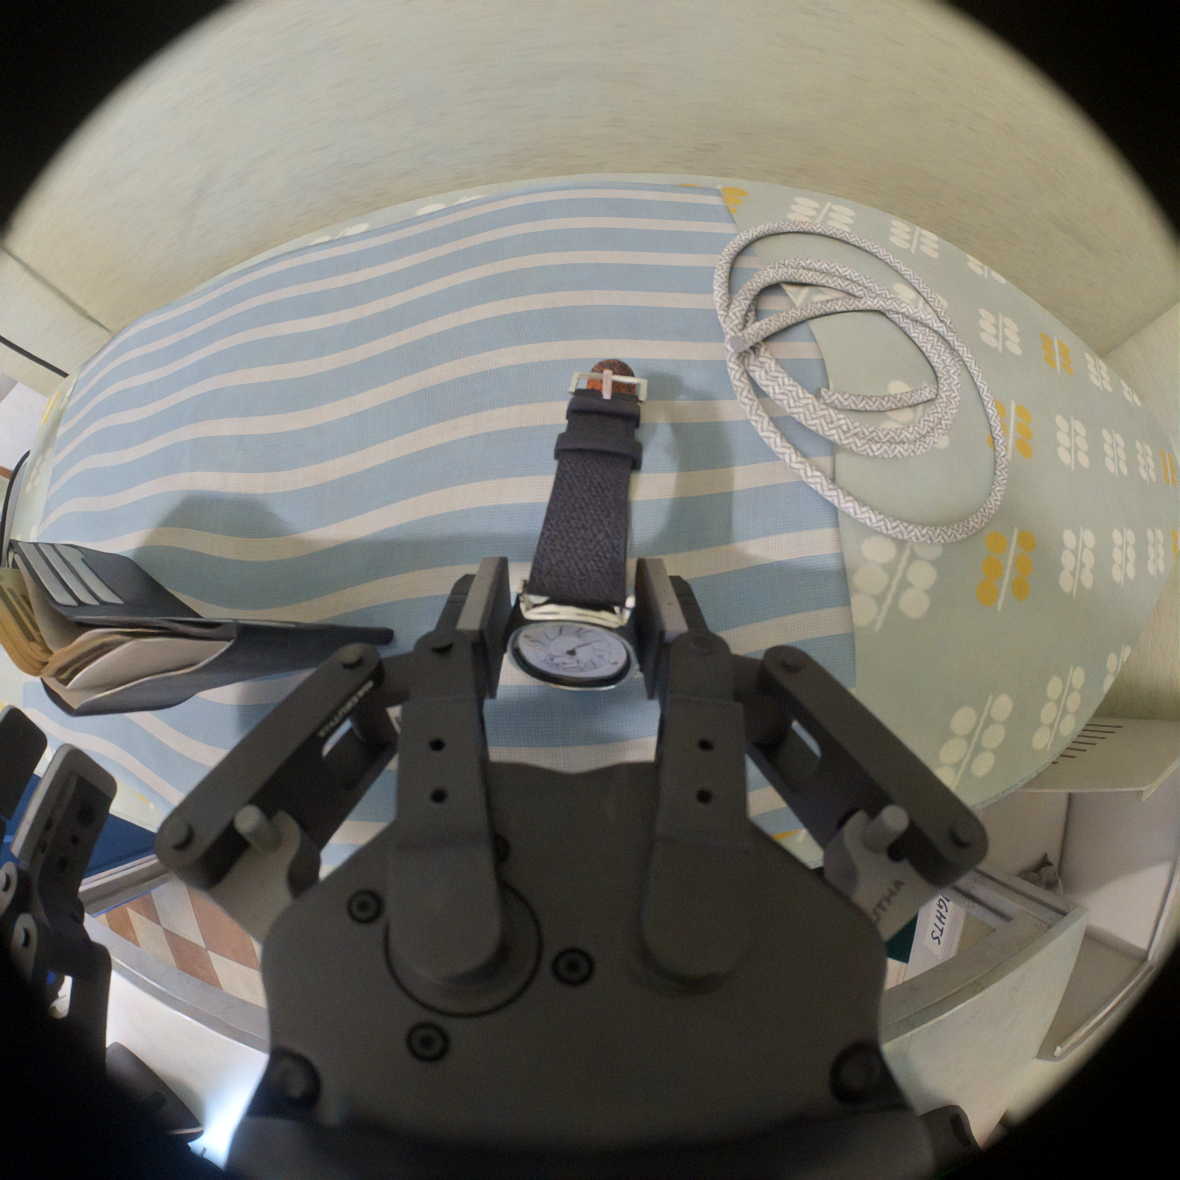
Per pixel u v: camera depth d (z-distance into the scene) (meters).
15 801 0.050
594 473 0.103
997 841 0.400
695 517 0.148
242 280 0.181
